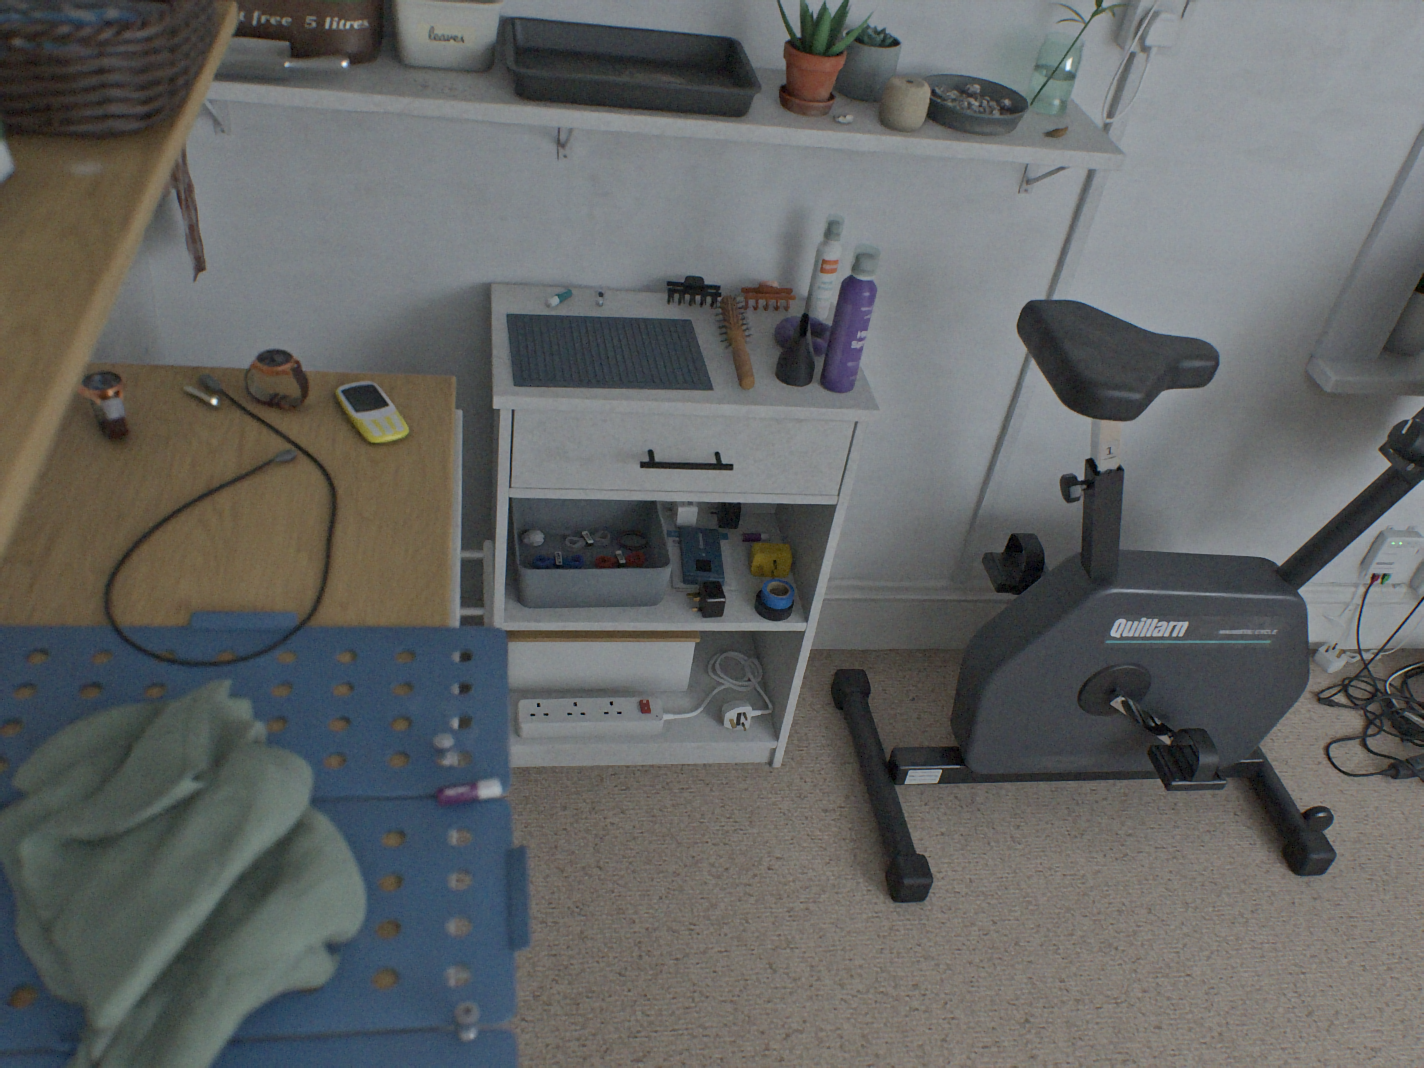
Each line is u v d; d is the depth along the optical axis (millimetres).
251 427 1342
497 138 1745
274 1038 830
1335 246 2051
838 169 1844
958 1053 1839
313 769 999
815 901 2011
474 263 1861
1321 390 2244
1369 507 1906
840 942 1958
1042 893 2084
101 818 848
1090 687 2024
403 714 1055
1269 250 2038
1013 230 1950
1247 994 1985
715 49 1683
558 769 2149
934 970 1942
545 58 1630
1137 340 1670
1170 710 2101
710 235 1884
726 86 1640
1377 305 2115
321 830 880
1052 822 2206
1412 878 2218
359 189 1764
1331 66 1847
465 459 2085
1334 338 2147
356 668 1088
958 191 1894
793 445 1764
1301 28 1803
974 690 2032
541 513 2054
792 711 2127
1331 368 2149
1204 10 1766
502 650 1129
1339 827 2289
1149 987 1971
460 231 1825
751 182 1839
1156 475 2321
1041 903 2068
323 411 1382
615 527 2097
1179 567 1965
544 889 1960
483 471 2105
